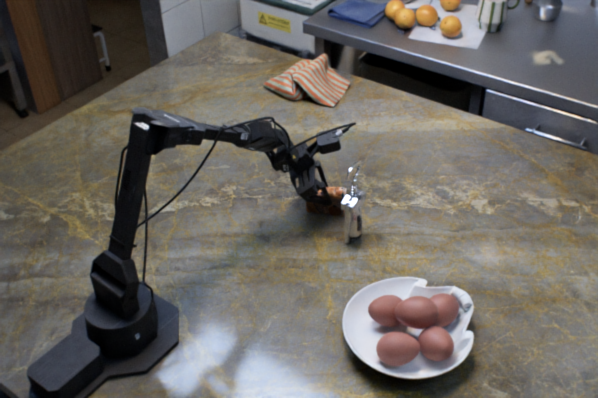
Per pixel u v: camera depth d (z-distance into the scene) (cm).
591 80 195.0
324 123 194.7
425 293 139.6
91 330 131.0
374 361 129.6
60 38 353.5
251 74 217.1
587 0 235.3
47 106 360.4
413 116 196.1
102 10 454.6
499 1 219.6
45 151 188.0
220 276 150.0
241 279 149.2
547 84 194.0
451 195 168.8
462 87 241.7
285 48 291.6
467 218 162.2
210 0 271.4
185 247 157.3
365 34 220.6
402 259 152.4
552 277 147.0
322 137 152.6
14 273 152.5
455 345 129.6
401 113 197.5
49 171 181.0
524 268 149.3
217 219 164.5
